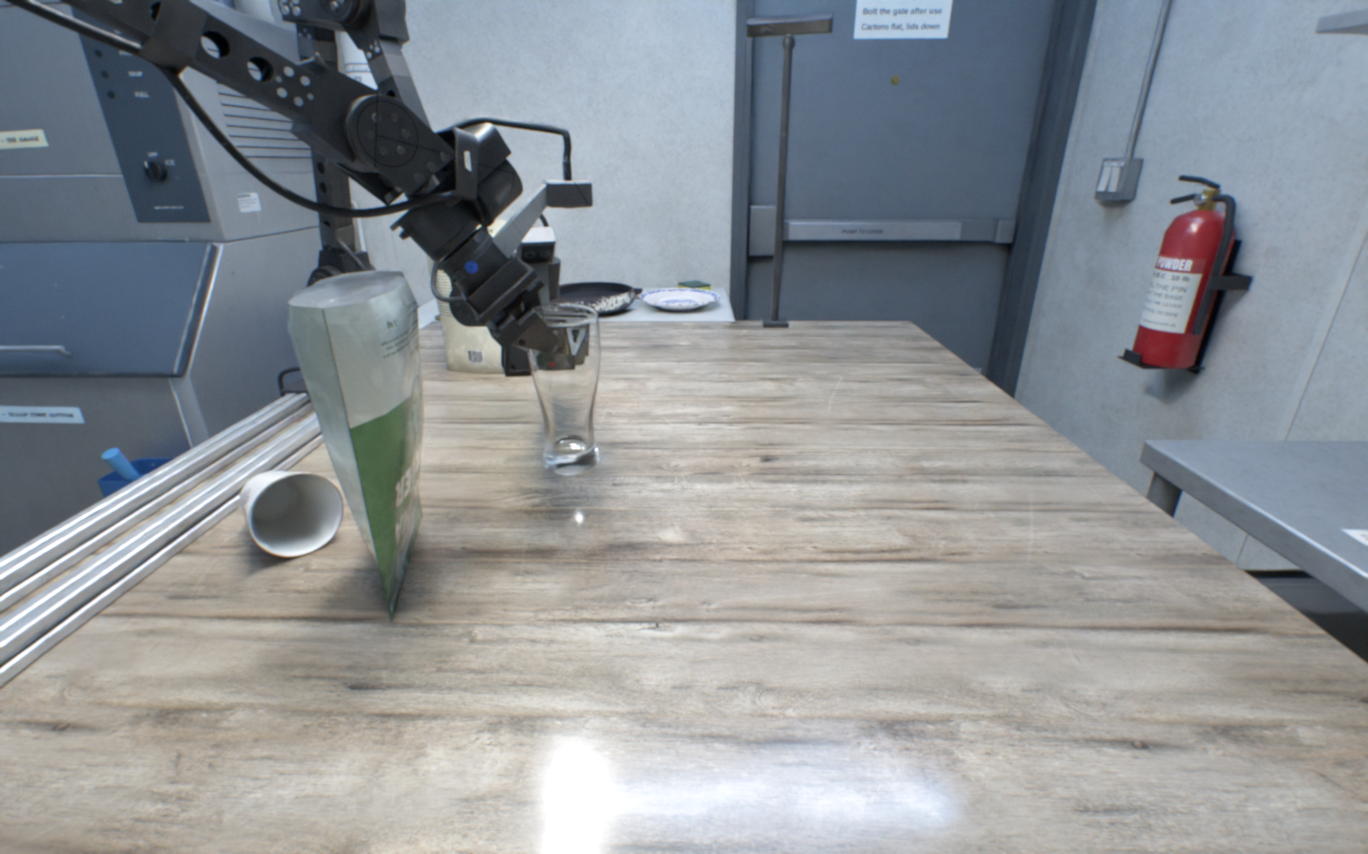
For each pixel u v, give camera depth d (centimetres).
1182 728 42.6
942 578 58.1
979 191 217.9
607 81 196.8
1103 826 36.4
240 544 63.8
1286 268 130.3
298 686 46.4
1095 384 191.3
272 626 52.4
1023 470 78.2
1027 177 212.6
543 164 206.3
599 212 211.9
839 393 104.4
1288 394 129.8
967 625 52.2
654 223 213.0
